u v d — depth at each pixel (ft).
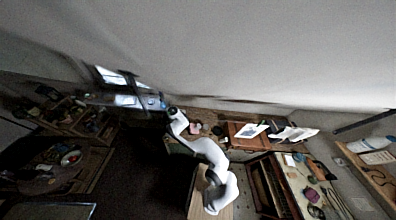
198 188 3.391
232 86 1.292
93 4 0.310
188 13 0.305
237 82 1.062
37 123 3.884
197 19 0.323
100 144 5.612
